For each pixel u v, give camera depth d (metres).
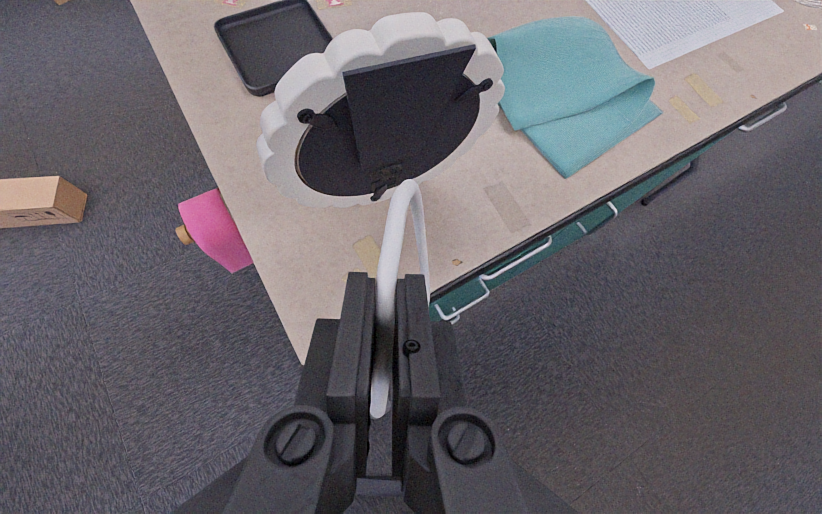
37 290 1.128
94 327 1.105
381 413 0.124
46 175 1.259
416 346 0.074
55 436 1.001
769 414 1.183
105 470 0.984
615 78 0.374
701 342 1.248
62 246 1.180
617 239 1.359
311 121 0.194
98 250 1.185
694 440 1.136
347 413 0.066
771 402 1.197
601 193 0.349
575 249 1.330
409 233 0.318
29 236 1.182
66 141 1.310
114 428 1.019
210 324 1.135
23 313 1.102
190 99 0.347
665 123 0.387
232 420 1.050
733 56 0.431
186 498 0.978
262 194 0.320
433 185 0.337
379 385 0.105
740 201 1.465
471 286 0.713
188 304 1.151
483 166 0.349
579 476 1.075
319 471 0.055
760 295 1.328
